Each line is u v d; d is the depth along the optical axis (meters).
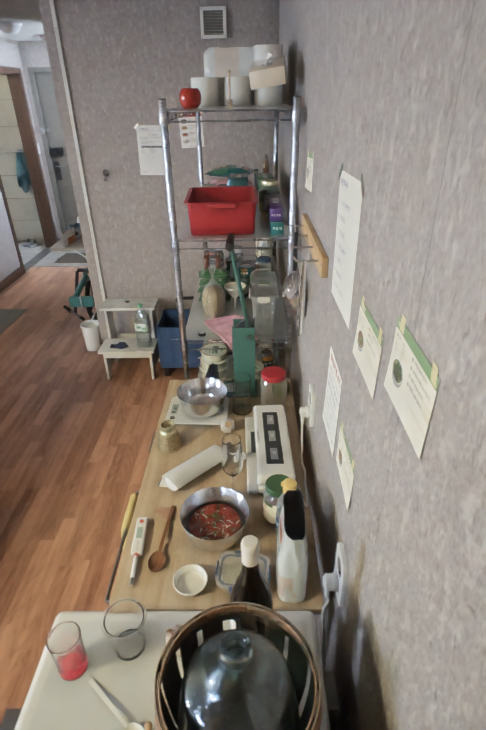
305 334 1.593
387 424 0.647
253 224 1.734
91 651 0.925
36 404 3.220
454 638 0.439
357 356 0.807
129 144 3.061
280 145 2.723
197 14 2.715
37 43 5.518
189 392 1.752
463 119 0.410
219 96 1.840
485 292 0.375
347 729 0.947
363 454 0.788
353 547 0.873
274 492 1.217
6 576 2.065
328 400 1.123
